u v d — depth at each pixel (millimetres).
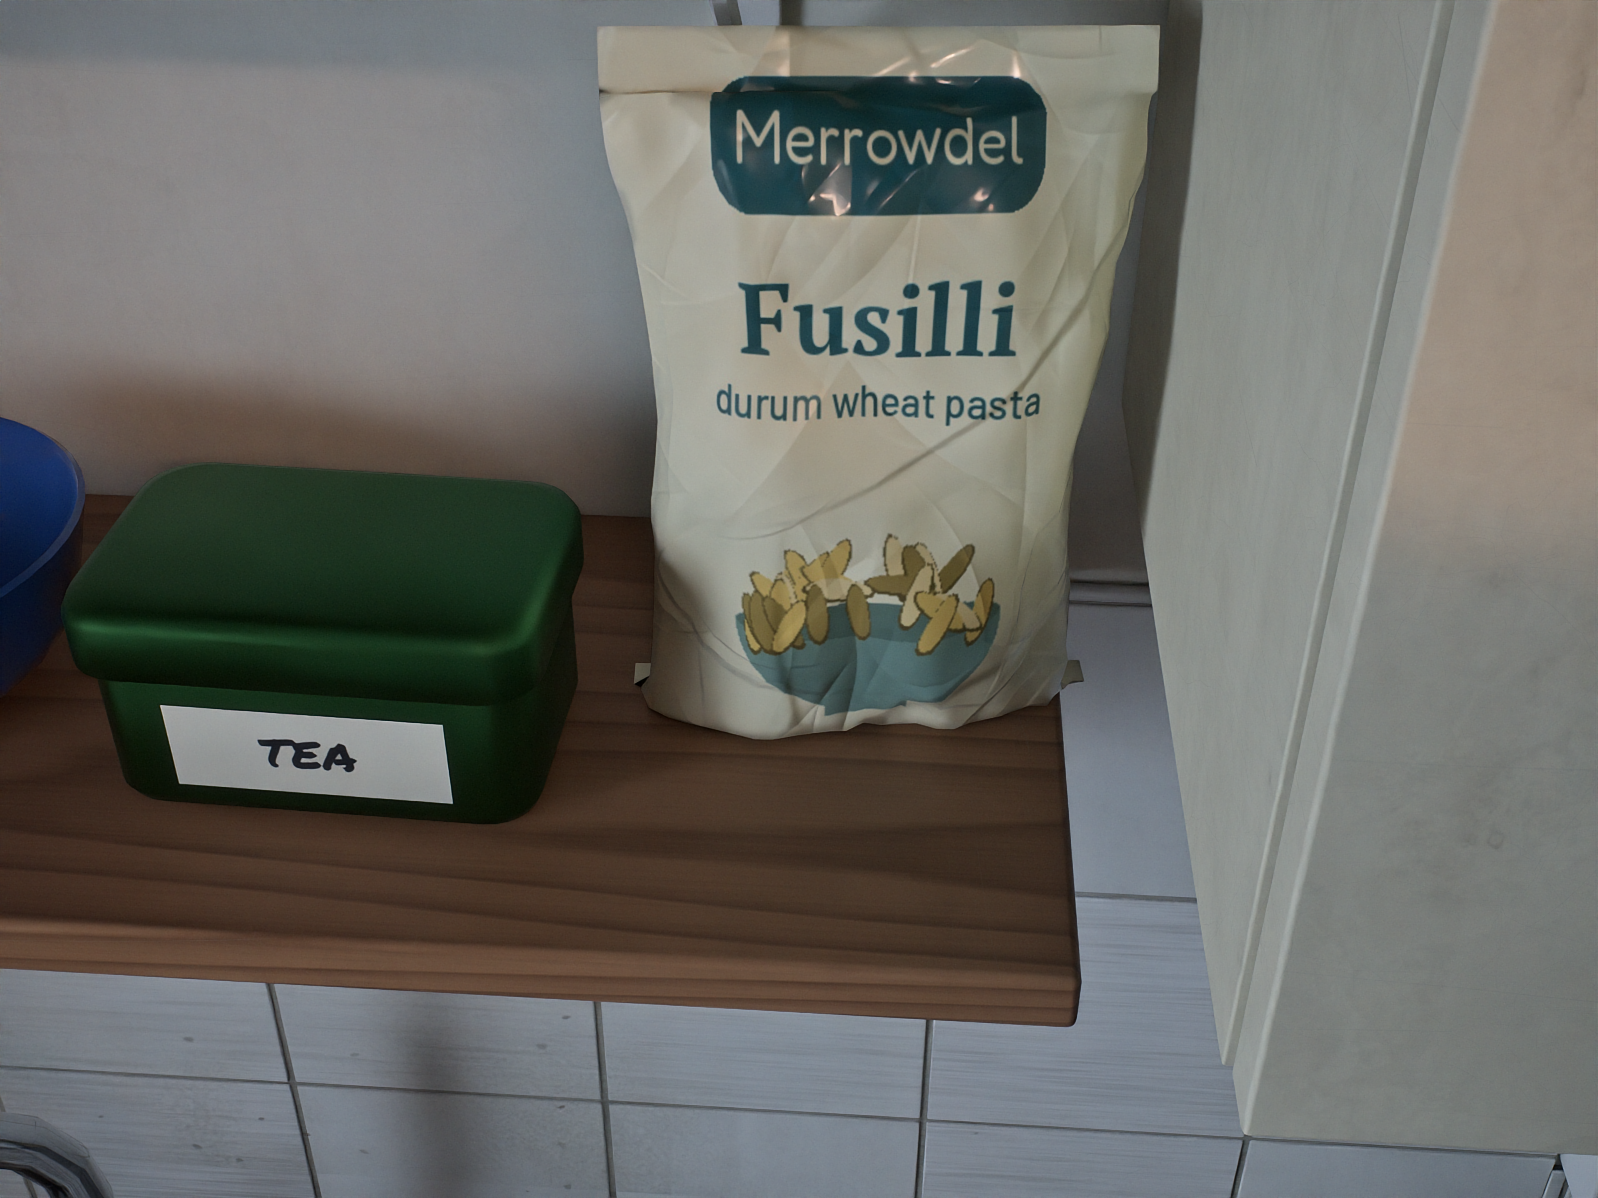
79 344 679
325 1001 868
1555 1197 889
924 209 497
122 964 533
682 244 508
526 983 526
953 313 509
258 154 632
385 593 531
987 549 547
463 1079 893
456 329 665
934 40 499
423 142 625
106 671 532
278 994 868
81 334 677
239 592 531
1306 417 352
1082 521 694
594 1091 892
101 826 560
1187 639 483
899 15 590
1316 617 340
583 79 609
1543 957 357
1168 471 531
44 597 567
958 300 507
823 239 497
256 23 606
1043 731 600
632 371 670
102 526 696
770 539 535
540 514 566
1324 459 335
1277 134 392
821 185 493
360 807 558
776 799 572
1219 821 425
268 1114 918
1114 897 798
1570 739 327
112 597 529
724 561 547
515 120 619
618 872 545
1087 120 501
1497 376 287
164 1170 950
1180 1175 898
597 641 638
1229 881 409
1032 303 509
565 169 628
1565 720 324
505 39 603
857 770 584
